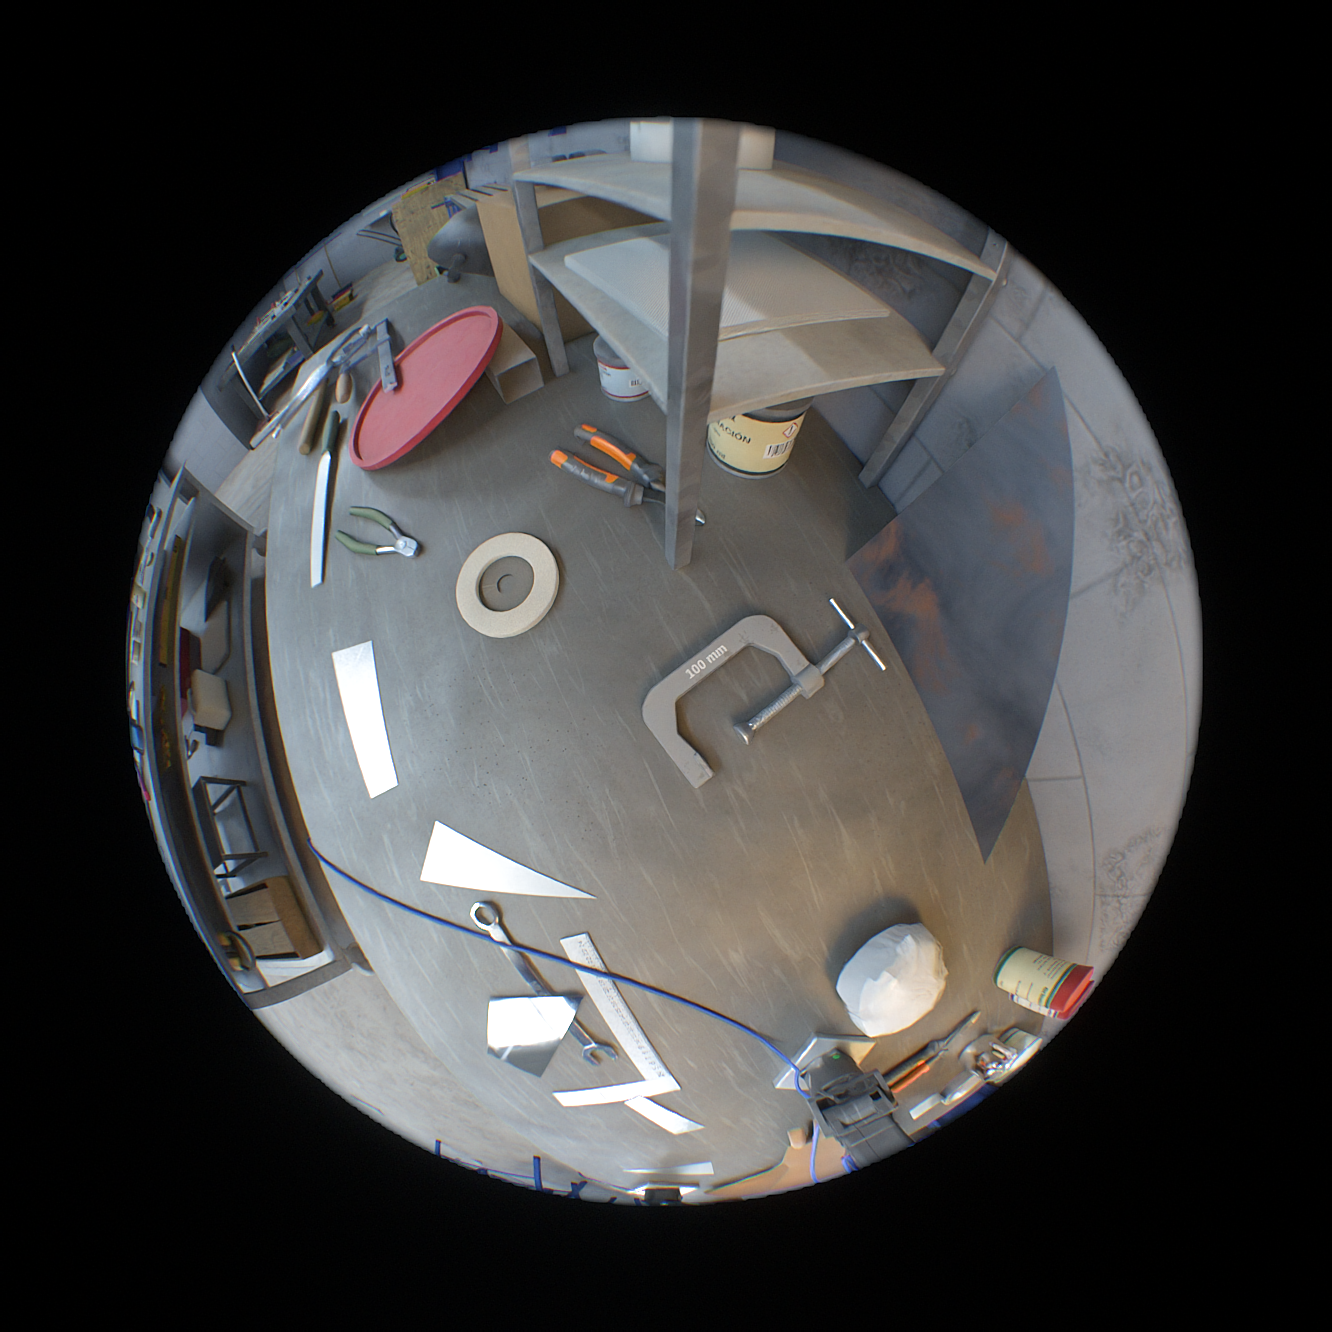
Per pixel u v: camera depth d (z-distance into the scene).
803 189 0.125
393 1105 0.797
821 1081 0.264
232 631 1.116
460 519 0.463
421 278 1.963
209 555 1.120
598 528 0.458
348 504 0.474
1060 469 0.203
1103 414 0.132
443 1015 0.332
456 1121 0.847
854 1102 0.211
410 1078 0.916
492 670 0.424
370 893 0.360
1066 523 0.218
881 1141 0.118
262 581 1.428
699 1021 0.343
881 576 0.415
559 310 0.467
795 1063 0.311
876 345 0.261
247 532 1.222
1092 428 0.156
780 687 0.422
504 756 0.405
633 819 0.394
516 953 0.354
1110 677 0.236
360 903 0.361
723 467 0.473
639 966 0.359
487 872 0.377
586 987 0.350
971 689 0.357
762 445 0.413
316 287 1.371
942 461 0.362
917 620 0.394
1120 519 0.170
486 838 0.387
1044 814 0.376
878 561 0.412
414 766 0.401
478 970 0.352
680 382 0.203
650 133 0.096
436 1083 0.931
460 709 0.415
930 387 0.292
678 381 0.205
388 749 0.402
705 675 0.407
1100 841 0.261
